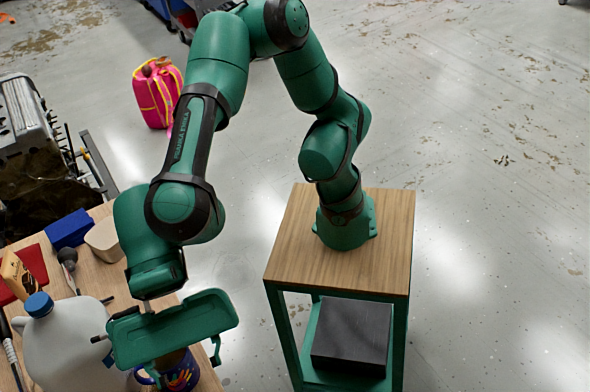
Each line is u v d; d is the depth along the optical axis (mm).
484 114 2994
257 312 2146
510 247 2252
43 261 1261
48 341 815
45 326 814
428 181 2623
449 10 4063
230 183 2785
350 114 1135
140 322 781
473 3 4109
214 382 978
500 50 3516
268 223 2527
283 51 950
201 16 3325
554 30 3639
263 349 2014
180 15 3896
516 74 3272
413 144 2860
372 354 1679
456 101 3123
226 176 2833
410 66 3490
